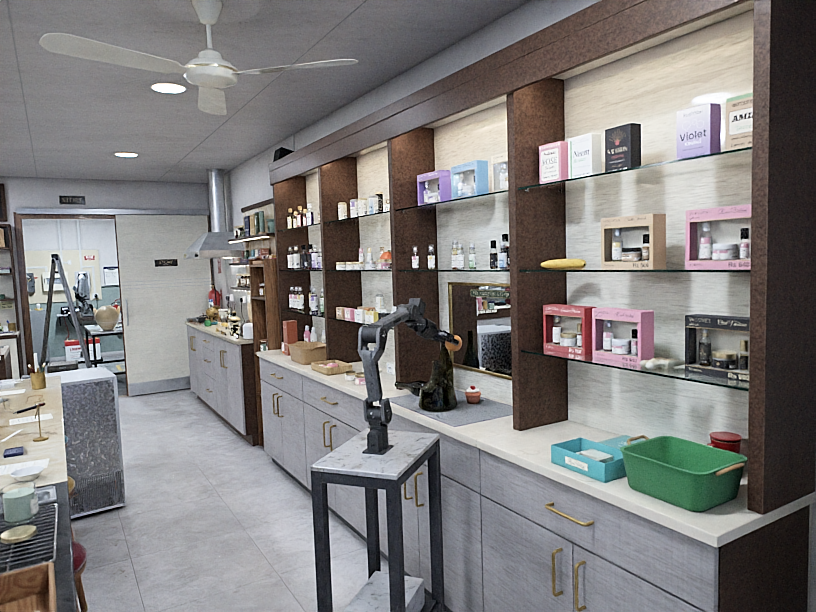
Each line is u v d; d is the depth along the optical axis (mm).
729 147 1570
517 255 2185
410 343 3027
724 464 1620
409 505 2645
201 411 6209
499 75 2162
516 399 2239
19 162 5562
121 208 6925
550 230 2262
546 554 1897
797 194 1473
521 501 1984
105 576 2947
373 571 2353
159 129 4423
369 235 3727
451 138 2907
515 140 2151
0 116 3897
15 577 1083
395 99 3364
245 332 4919
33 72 3057
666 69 1888
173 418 5963
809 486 1581
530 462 1910
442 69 2954
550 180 2140
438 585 2257
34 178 6474
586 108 2176
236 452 4817
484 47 2666
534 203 2213
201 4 2267
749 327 1553
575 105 2219
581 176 2009
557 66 1918
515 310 2208
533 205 2211
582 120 2196
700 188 1819
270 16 2465
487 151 2678
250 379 4919
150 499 3904
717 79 1749
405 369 3020
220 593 2759
